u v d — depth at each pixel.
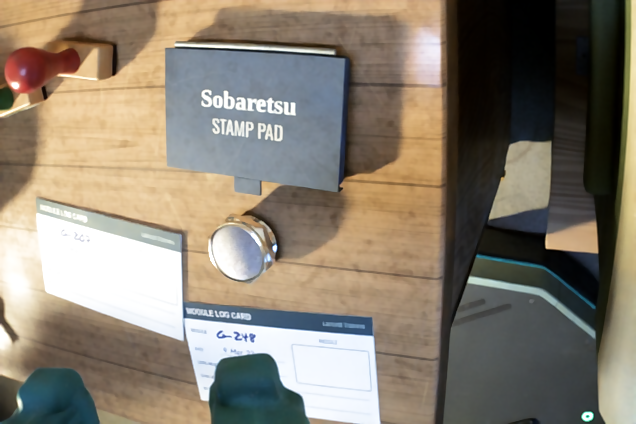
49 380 0.142
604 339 0.300
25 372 0.487
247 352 0.380
